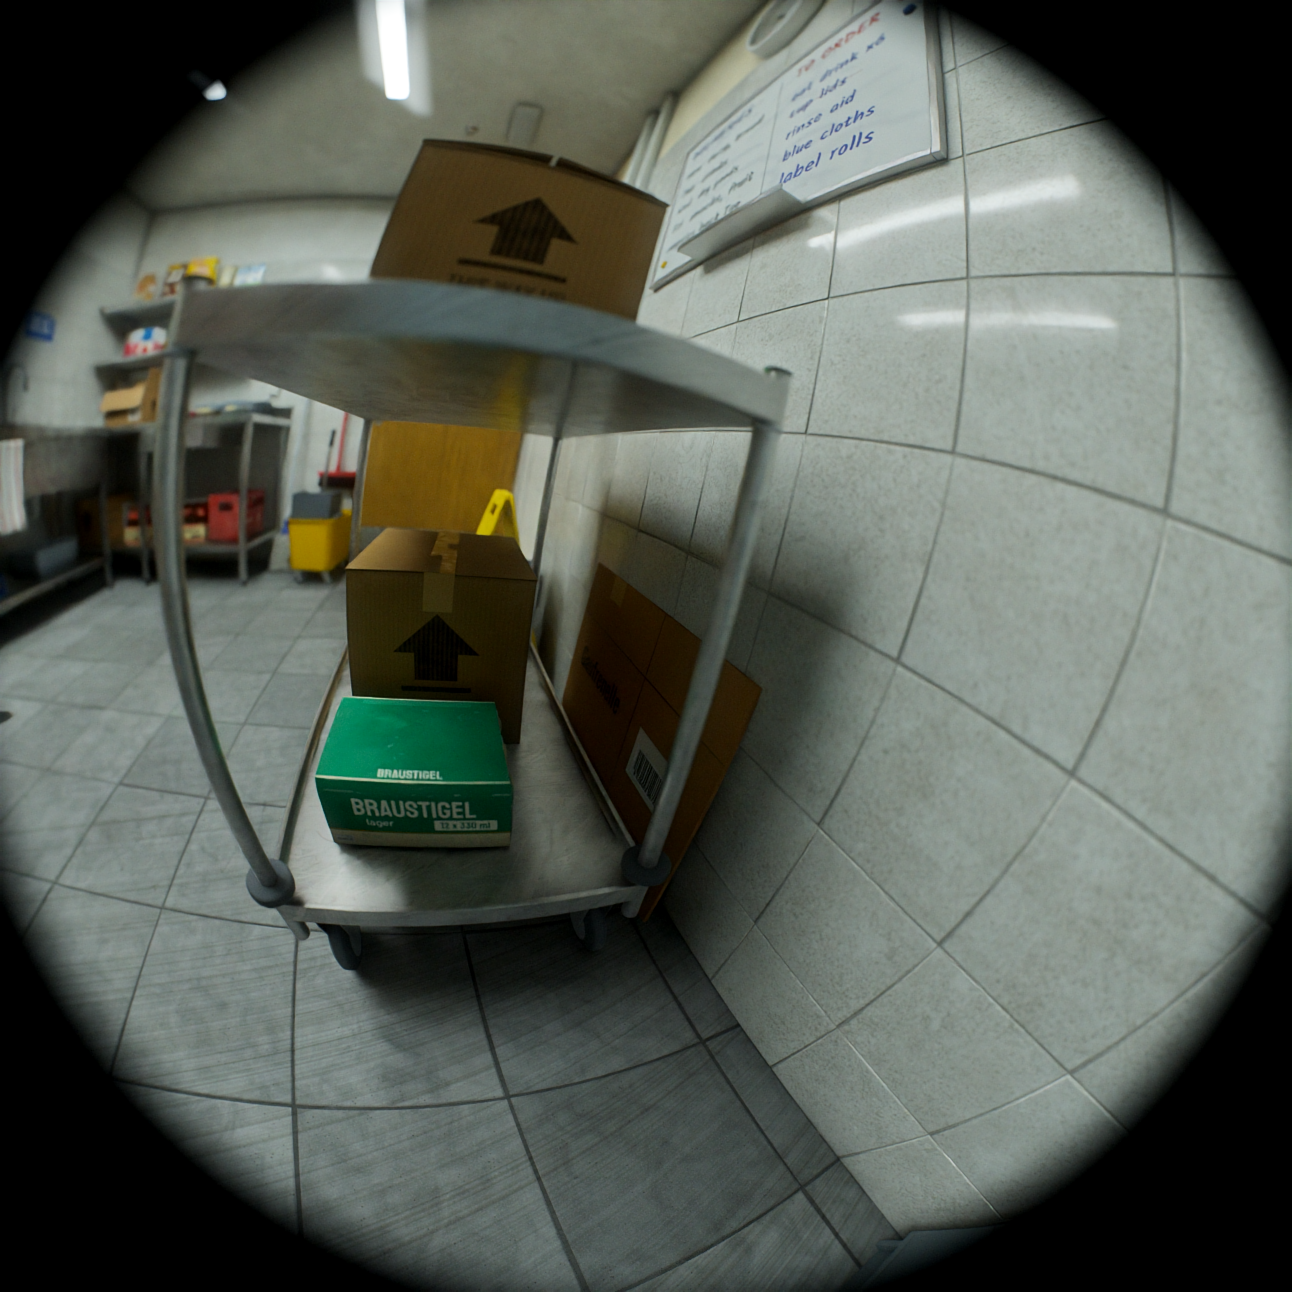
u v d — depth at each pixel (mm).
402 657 597
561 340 225
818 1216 142
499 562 696
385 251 191
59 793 255
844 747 405
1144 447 125
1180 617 115
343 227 1278
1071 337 153
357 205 1234
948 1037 202
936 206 213
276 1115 140
